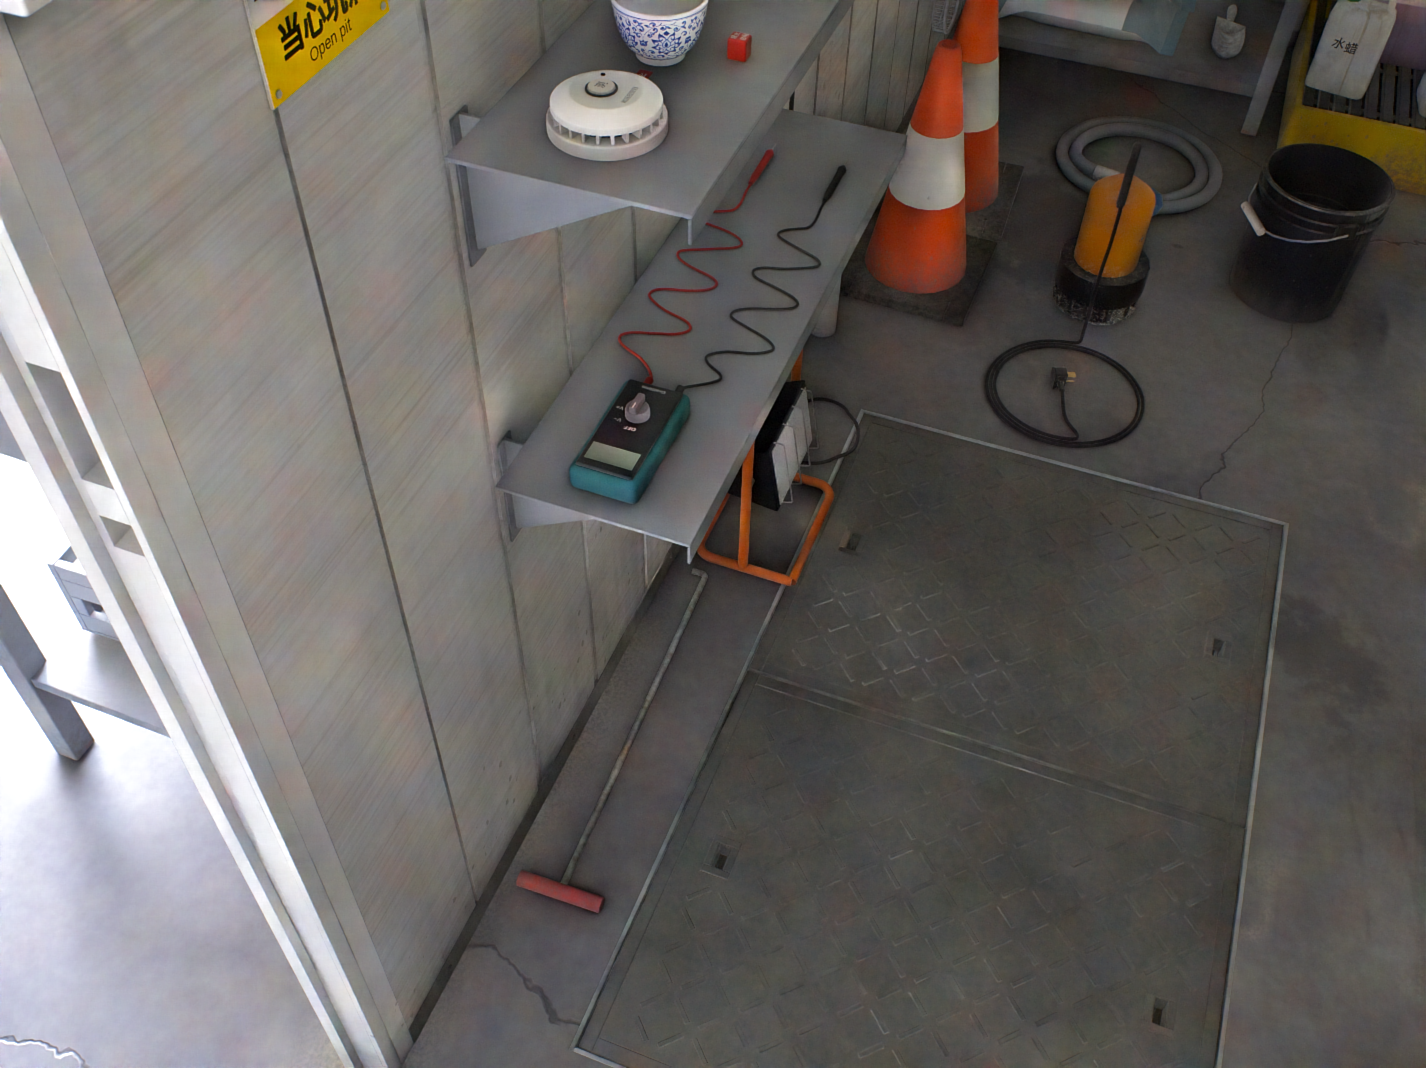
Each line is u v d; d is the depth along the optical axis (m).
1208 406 2.472
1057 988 1.717
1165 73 3.092
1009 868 1.831
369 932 1.421
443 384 1.226
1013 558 2.214
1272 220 2.529
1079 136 3.047
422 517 1.262
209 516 0.937
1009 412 2.439
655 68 1.153
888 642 2.090
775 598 2.146
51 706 1.830
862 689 2.031
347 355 1.052
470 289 1.223
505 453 1.401
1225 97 3.228
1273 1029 1.681
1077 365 2.544
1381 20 2.806
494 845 1.736
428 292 1.149
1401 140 2.886
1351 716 2.007
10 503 2.261
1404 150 2.899
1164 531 2.260
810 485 2.312
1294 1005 1.702
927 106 2.425
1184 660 2.077
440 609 1.362
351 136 0.972
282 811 1.161
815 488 2.313
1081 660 2.074
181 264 0.834
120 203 0.768
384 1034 1.548
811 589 2.163
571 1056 1.646
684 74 1.147
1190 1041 1.672
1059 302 2.665
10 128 0.678
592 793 1.899
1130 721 1.996
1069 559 2.212
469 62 1.104
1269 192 2.516
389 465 1.170
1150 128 3.075
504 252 1.269
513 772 1.727
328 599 1.134
